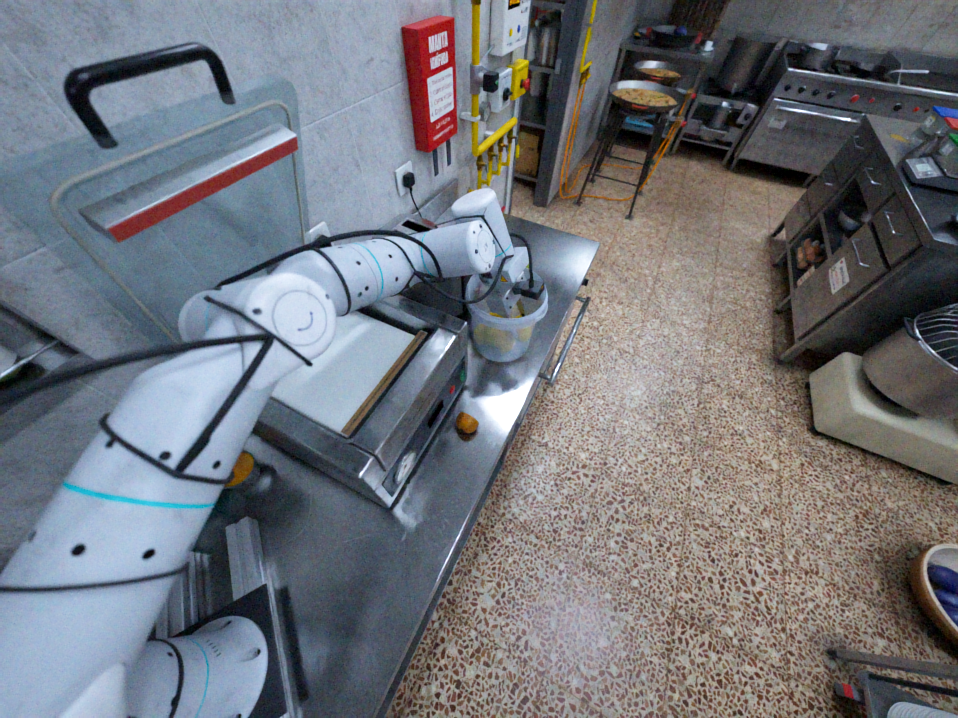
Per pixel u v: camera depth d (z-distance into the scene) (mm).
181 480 277
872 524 1526
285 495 718
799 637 1277
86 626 232
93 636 235
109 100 474
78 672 228
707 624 1292
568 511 1517
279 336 337
